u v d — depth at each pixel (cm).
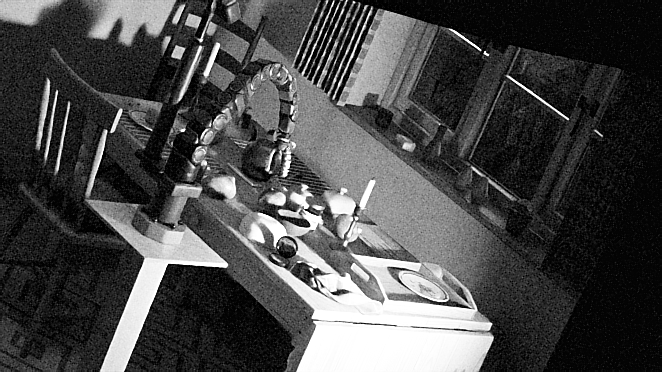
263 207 582.3
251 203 588.1
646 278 256.6
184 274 684.5
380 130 689.0
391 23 698.6
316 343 527.9
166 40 748.8
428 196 666.1
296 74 724.5
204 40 736.0
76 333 624.1
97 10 718.1
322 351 531.5
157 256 510.7
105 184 612.1
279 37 734.1
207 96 738.5
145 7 733.0
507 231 638.8
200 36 514.3
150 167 520.6
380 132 687.0
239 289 690.5
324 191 616.9
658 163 257.0
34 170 599.7
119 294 530.1
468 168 659.5
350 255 562.2
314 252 571.5
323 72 695.0
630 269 258.8
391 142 680.1
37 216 707.3
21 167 729.8
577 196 601.3
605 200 593.5
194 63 516.0
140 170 599.4
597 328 262.0
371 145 690.0
